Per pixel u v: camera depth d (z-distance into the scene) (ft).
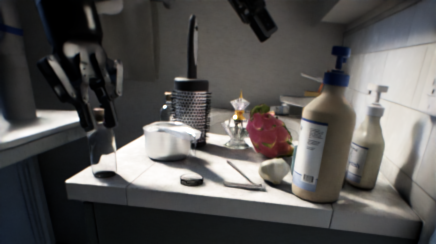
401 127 1.768
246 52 3.825
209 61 3.922
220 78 4.015
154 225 1.599
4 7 2.402
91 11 1.285
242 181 1.664
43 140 2.505
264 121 1.900
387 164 1.944
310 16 3.543
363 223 1.450
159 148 1.827
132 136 4.523
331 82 1.273
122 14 3.530
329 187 1.438
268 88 4.017
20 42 2.619
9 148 2.178
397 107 1.846
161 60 3.967
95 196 1.530
